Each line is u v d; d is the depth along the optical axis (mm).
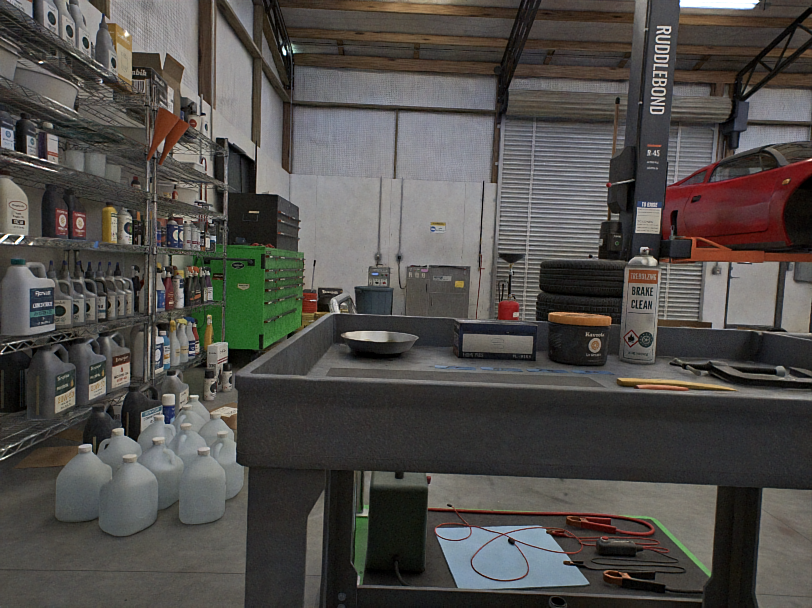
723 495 1140
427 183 8615
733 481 488
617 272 2977
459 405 480
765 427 485
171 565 1631
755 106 8707
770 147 4307
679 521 2069
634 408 482
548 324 1121
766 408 481
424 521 1329
